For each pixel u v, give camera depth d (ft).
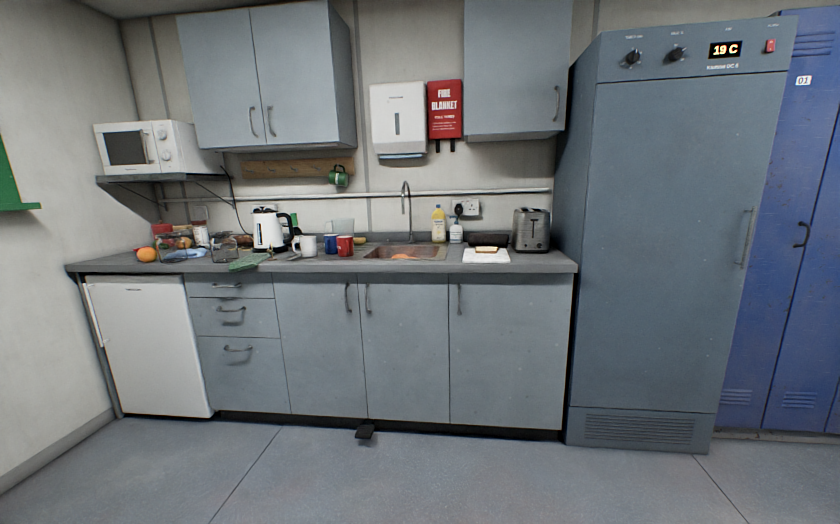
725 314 4.597
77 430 5.788
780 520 4.140
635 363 4.921
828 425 5.143
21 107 5.063
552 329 4.893
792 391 5.087
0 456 4.842
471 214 6.379
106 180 5.966
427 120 6.203
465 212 6.384
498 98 5.075
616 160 4.306
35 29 5.226
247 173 6.799
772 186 4.468
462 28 5.776
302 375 5.625
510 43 4.882
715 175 4.208
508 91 5.036
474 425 5.671
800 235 4.567
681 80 4.012
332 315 5.284
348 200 6.751
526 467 5.025
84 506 4.622
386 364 5.375
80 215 5.838
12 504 4.687
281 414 6.120
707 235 4.386
